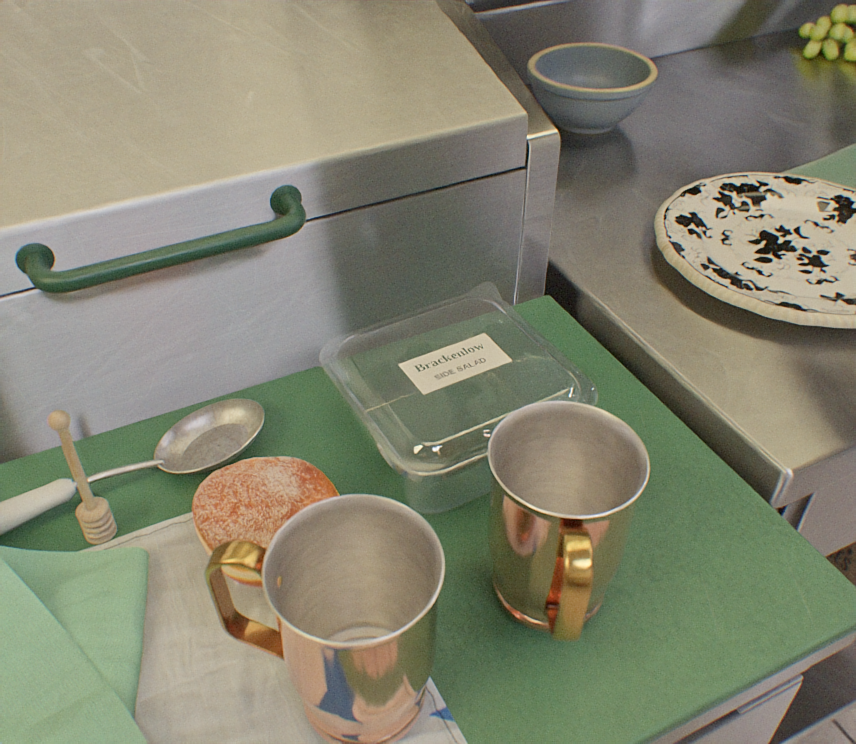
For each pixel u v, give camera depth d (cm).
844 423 63.9
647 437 62.9
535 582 46.4
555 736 45.7
